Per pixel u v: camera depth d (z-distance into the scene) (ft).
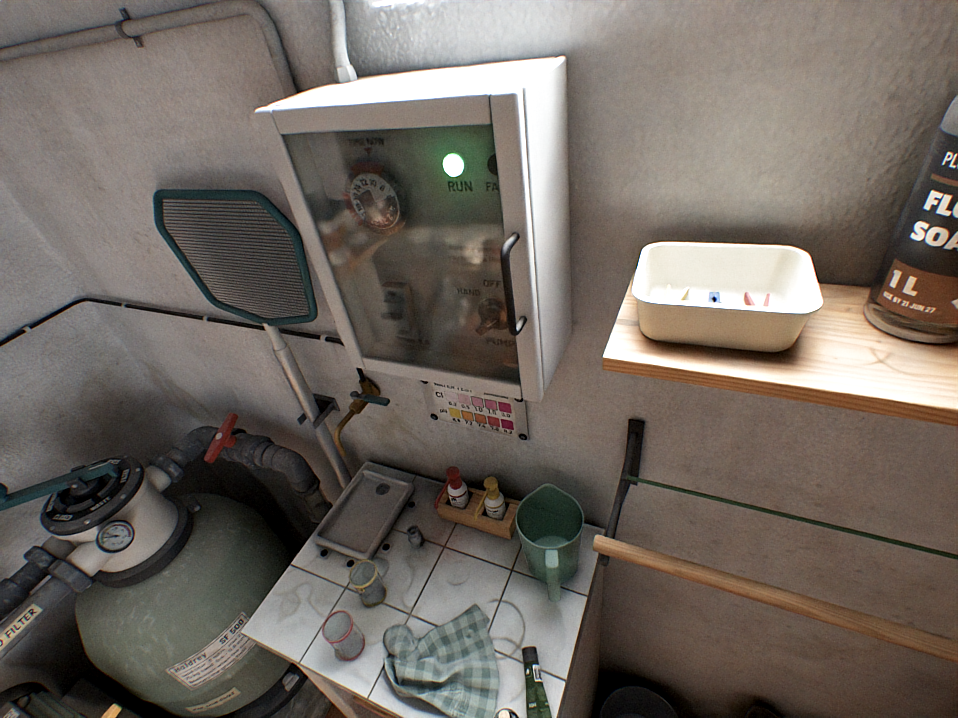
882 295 1.468
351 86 1.794
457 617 2.833
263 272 2.798
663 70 1.559
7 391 3.903
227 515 4.379
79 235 3.697
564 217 1.913
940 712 3.059
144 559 3.771
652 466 2.728
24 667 4.330
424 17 1.748
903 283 1.394
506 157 1.424
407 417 3.418
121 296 4.023
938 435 1.956
